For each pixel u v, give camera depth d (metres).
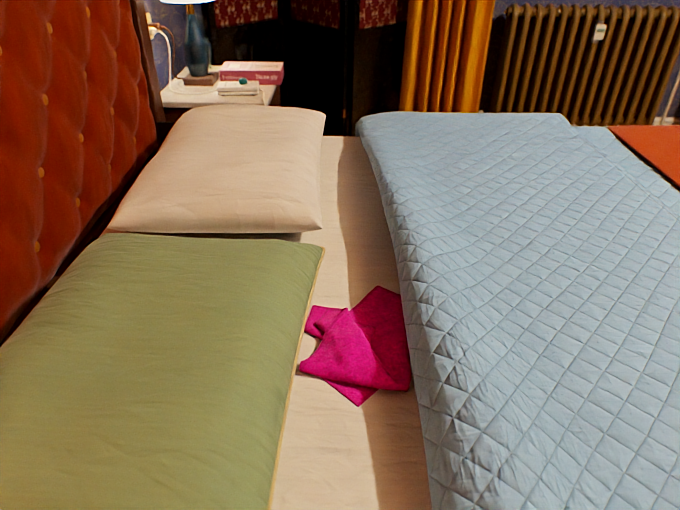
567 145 1.333
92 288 0.721
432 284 0.768
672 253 0.925
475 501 0.515
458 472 0.545
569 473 0.557
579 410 0.635
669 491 0.550
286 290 0.766
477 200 1.081
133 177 1.482
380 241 1.070
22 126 0.924
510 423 0.580
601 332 0.753
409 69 2.562
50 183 1.030
